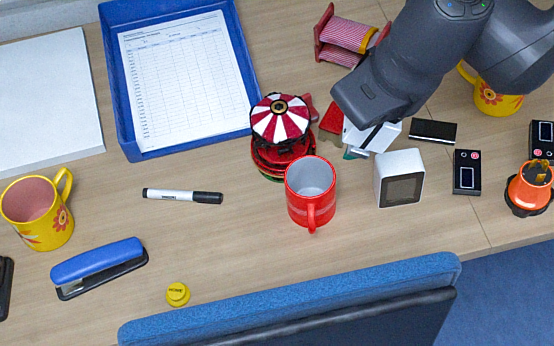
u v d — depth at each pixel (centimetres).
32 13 141.0
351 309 87.1
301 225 116.7
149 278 114.1
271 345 88.7
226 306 86.3
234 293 111.7
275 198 120.6
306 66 136.0
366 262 113.0
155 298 112.2
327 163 112.5
